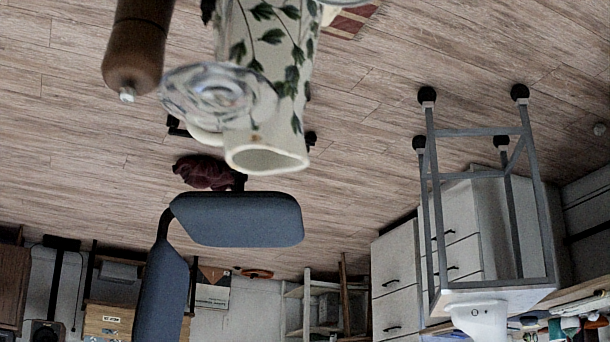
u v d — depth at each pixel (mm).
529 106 2067
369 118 2190
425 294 2626
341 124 2238
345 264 3805
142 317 1641
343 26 1681
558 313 1991
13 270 3305
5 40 1736
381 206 3039
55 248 3884
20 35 1716
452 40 1729
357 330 4148
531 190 2643
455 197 2563
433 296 2008
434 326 2471
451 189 2603
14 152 2513
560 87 1938
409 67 1873
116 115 2197
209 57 1845
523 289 1622
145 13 406
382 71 1899
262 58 396
